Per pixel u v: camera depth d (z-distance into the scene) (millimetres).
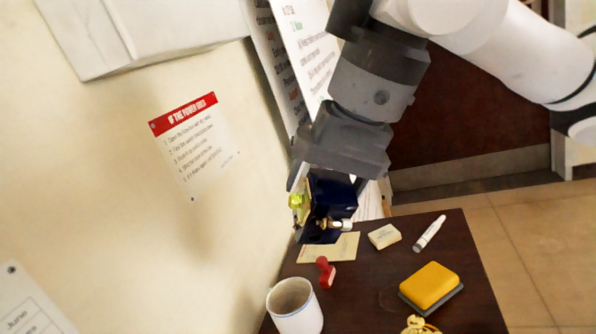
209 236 555
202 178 564
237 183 673
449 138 2038
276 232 800
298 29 911
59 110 356
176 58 551
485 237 1655
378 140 350
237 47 790
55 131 347
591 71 330
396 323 531
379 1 283
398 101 310
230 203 634
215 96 653
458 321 499
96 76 377
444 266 605
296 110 986
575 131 344
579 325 1138
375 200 1606
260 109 848
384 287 607
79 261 345
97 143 391
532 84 333
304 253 778
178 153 519
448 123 1997
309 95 871
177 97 545
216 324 530
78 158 365
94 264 360
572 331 1128
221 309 549
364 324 548
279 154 910
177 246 482
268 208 784
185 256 493
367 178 375
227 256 593
